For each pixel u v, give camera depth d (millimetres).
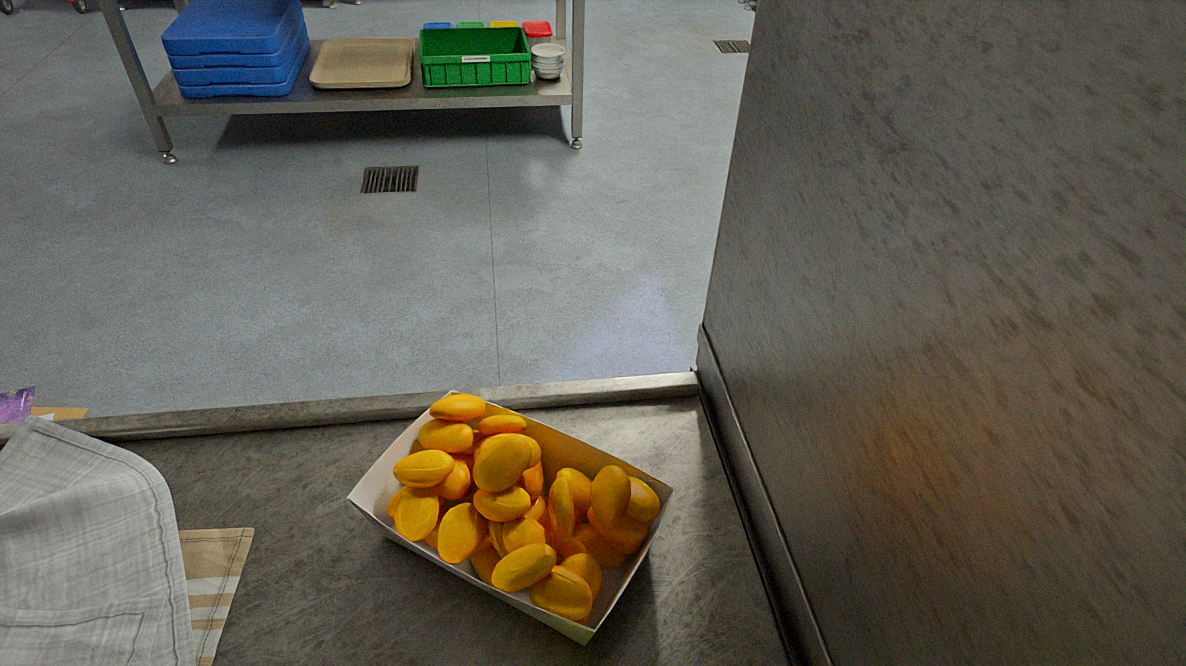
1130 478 197
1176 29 175
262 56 2447
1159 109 181
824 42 357
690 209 2478
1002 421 247
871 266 327
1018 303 235
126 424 540
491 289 2106
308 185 2519
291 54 2618
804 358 407
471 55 2577
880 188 315
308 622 441
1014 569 246
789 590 447
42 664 414
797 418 423
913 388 300
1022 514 240
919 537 303
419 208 2428
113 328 1927
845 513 370
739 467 539
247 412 552
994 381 249
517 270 2181
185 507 501
